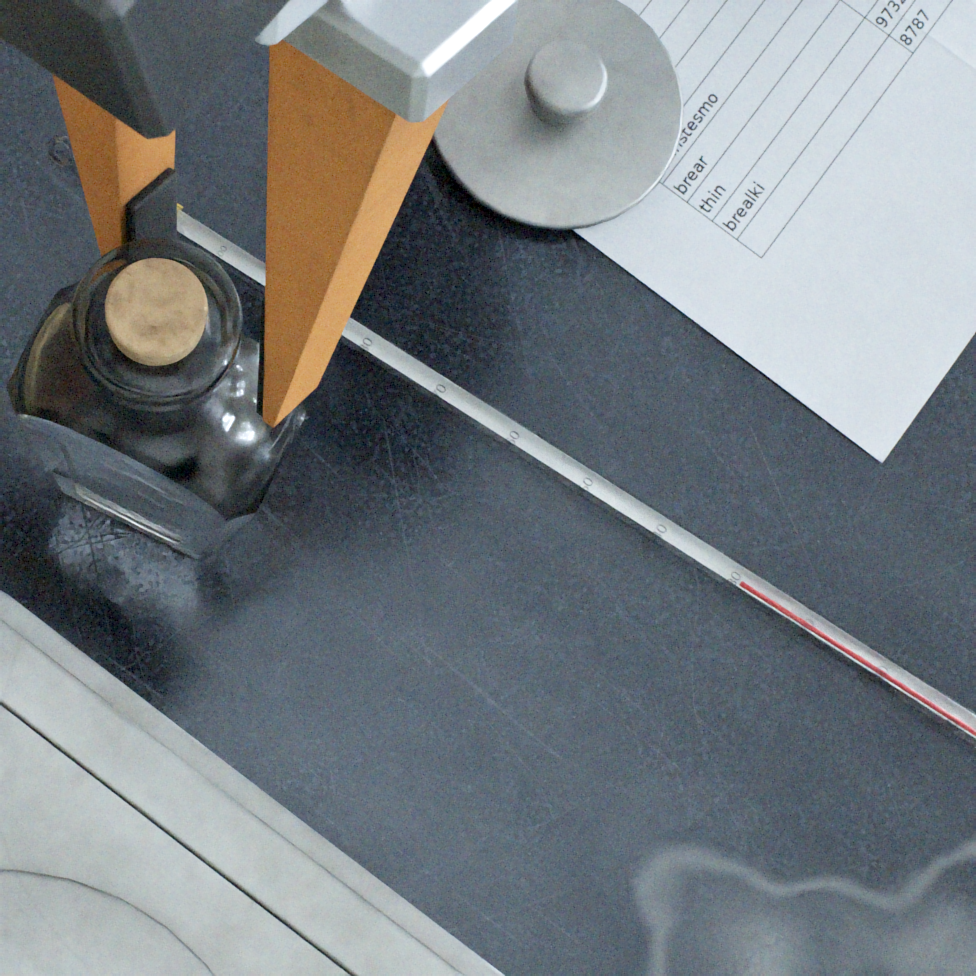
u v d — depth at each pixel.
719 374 0.567
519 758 0.549
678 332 0.569
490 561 0.558
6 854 0.408
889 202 0.575
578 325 0.569
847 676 0.553
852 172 0.577
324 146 0.373
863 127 0.579
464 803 0.547
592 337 0.569
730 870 0.544
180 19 0.242
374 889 0.410
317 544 0.558
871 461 0.564
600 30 0.576
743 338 0.568
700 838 0.546
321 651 0.553
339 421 0.564
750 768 0.549
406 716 0.551
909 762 0.549
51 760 0.411
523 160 0.569
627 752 0.549
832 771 0.549
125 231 0.438
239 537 0.558
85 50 0.245
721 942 0.541
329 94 0.363
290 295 0.410
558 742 0.550
